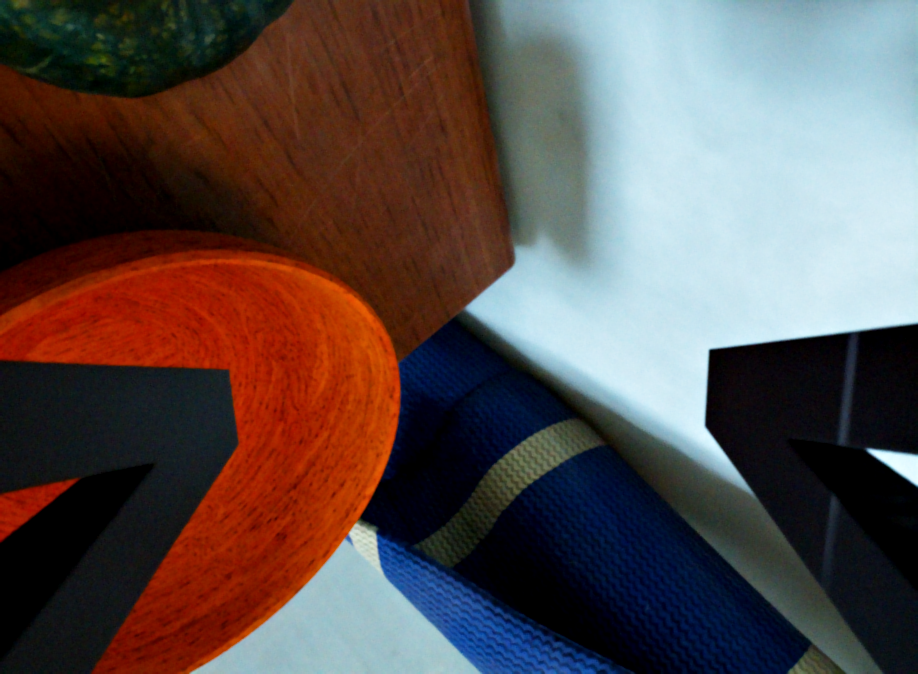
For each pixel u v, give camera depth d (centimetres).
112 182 15.4
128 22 9.8
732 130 17.5
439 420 35.9
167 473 7.0
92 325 16.0
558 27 19.7
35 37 9.5
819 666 26.1
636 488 31.8
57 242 15.3
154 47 10.3
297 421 19.5
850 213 16.4
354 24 17.6
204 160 16.7
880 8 12.9
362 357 17.5
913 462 20.2
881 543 5.4
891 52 13.3
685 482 32.8
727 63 16.3
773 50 15.2
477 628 25.9
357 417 18.8
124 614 6.2
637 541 29.5
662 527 30.2
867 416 5.4
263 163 17.8
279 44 16.5
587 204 24.2
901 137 14.2
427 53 19.6
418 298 24.7
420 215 22.7
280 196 18.7
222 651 18.0
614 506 30.6
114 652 17.0
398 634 71.6
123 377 6.3
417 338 25.9
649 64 18.1
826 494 6.0
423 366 37.1
